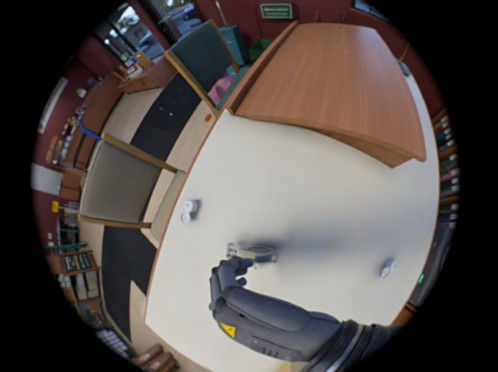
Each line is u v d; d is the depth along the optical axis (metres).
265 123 0.323
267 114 0.287
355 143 0.239
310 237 0.244
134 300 1.106
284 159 0.292
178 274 0.290
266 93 0.312
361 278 0.187
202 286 0.269
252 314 0.065
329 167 0.264
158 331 0.251
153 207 1.289
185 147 1.342
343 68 0.229
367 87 0.189
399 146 0.138
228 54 0.658
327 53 0.268
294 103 0.264
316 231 0.244
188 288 0.275
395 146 0.145
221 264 0.117
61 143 1.770
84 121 1.880
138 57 1.224
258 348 0.051
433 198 0.146
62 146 1.946
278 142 0.304
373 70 0.184
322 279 0.215
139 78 1.578
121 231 1.375
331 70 0.245
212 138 0.350
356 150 0.254
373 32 0.191
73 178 2.011
